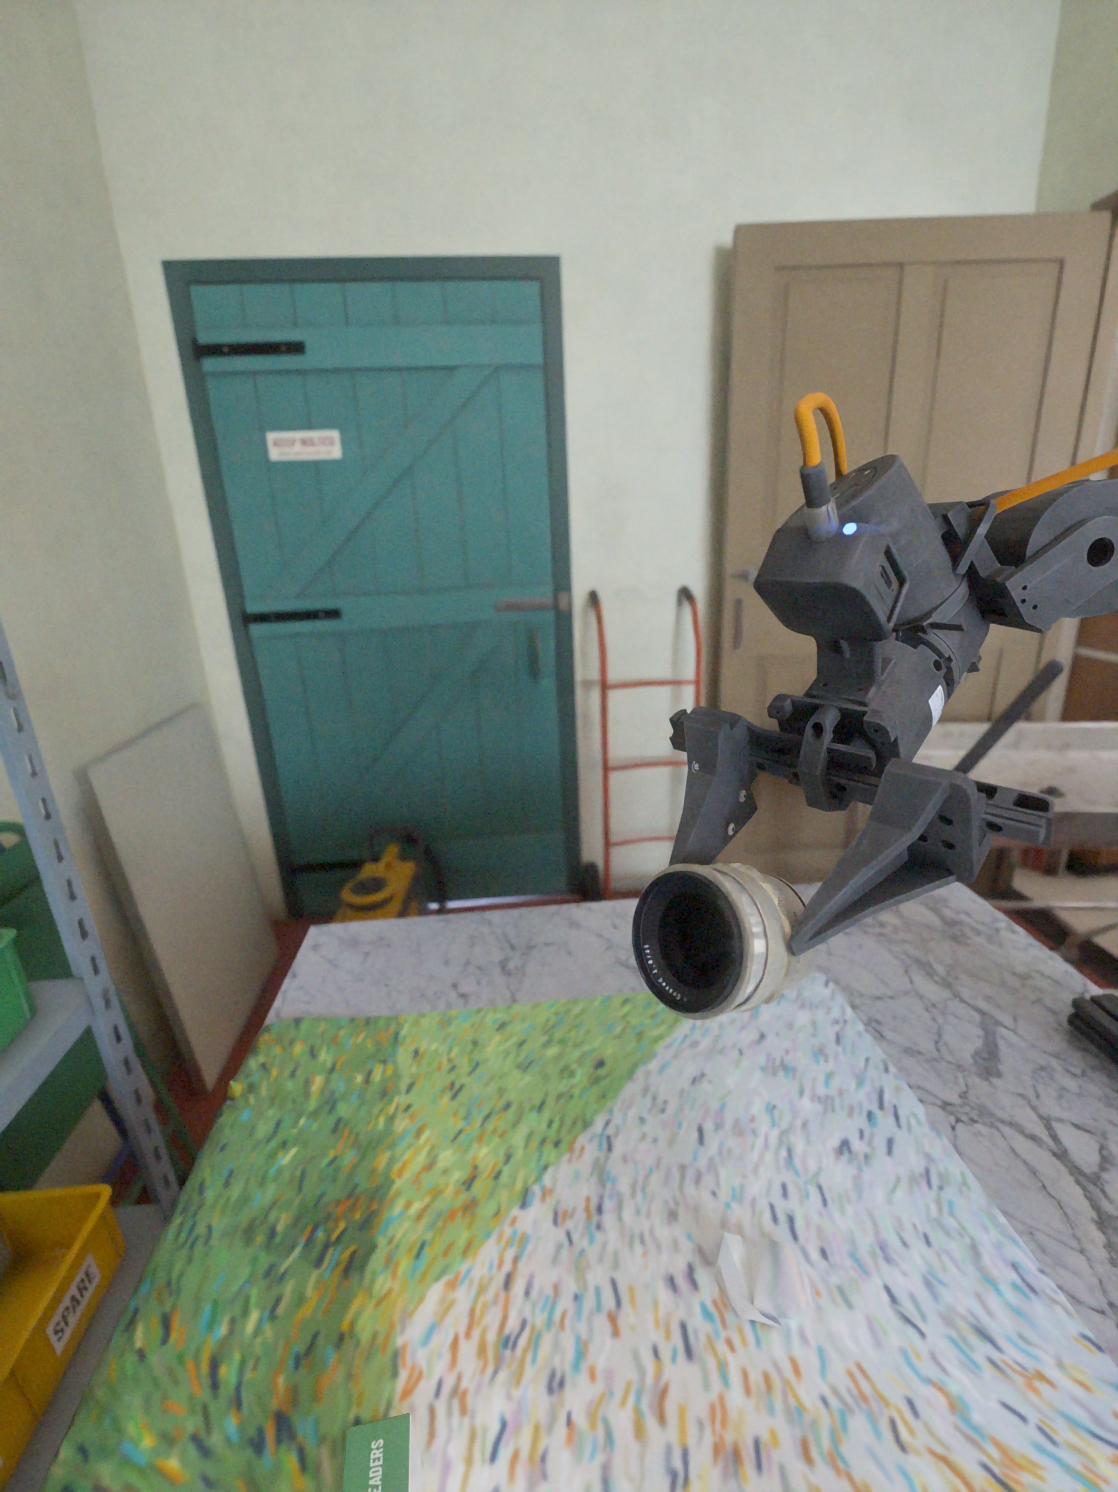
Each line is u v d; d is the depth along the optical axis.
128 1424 0.341
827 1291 0.398
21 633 1.298
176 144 1.695
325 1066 0.587
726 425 2.065
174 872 1.659
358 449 1.969
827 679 0.295
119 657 1.637
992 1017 0.616
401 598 2.105
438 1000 0.673
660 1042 0.604
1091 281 1.764
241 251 1.786
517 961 0.730
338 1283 0.414
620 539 2.139
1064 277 1.762
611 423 2.027
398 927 0.803
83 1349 0.727
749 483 1.944
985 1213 0.439
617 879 2.533
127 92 1.650
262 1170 0.486
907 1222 0.436
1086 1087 0.534
